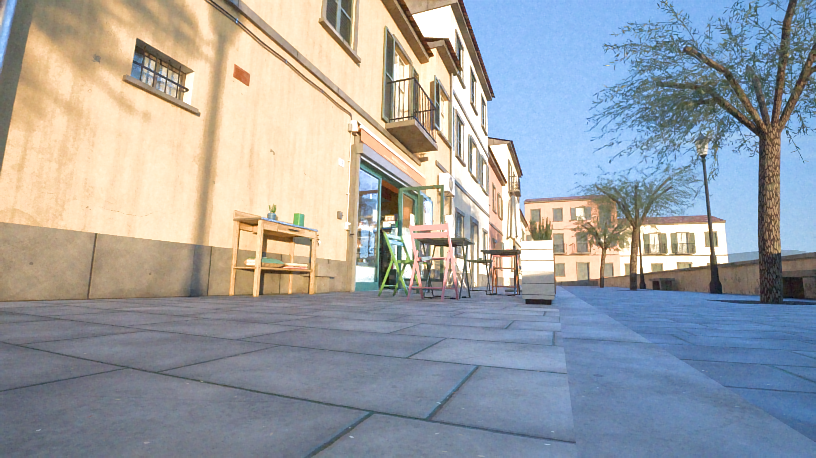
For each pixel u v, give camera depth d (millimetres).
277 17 4999
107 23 3010
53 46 2657
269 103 4815
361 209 11657
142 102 3278
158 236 3385
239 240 4281
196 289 3702
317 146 5788
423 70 10607
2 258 2347
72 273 2717
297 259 5200
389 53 8553
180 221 3597
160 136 3430
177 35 3611
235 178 4256
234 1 4236
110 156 3019
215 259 3928
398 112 9366
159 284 3347
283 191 5019
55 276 2617
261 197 4633
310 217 5563
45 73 2611
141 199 3250
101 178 2951
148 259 3261
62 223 2693
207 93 3928
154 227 3352
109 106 3019
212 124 3979
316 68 5738
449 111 11598
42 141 2590
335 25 6507
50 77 2639
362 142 6792
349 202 6610
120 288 3032
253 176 4518
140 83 3215
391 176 8084
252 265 4128
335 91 6234
